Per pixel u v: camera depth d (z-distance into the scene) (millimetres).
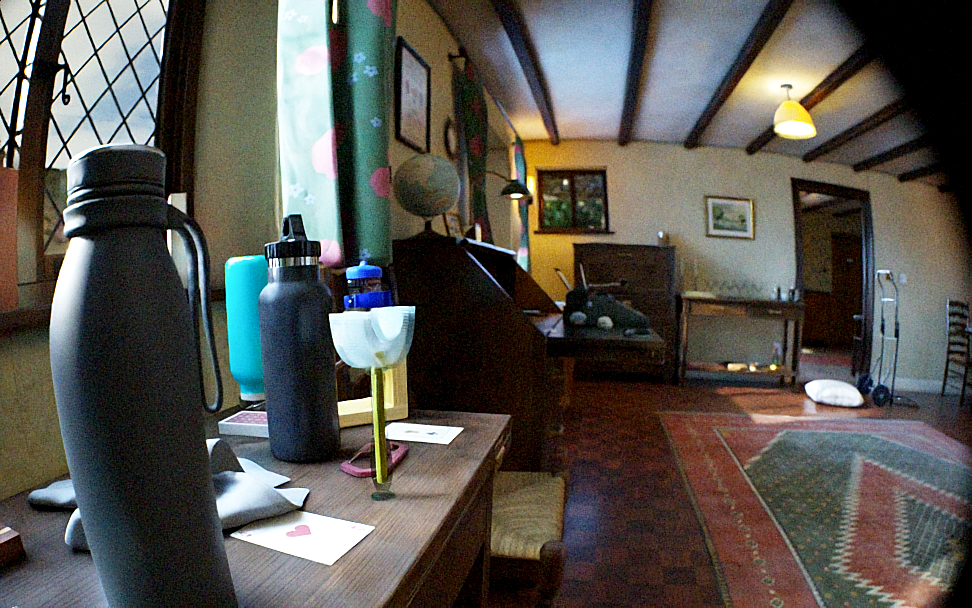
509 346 1351
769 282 3956
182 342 210
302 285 473
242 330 659
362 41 861
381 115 903
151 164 192
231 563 314
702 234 4108
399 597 292
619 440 2790
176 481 209
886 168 2989
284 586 289
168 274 205
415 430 600
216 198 1087
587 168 4510
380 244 949
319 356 488
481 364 1388
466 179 2524
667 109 3132
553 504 1034
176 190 1069
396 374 639
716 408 3330
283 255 466
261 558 322
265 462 507
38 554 297
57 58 674
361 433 598
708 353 4325
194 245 225
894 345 3476
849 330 6240
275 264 473
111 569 202
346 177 950
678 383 4201
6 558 275
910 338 3366
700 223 4091
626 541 1685
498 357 1368
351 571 308
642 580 1430
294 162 917
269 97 989
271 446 514
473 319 1369
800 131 2280
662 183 4134
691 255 4193
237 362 671
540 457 1385
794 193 3641
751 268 3998
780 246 3834
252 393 687
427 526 366
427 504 404
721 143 3747
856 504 1605
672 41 2006
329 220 922
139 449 195
